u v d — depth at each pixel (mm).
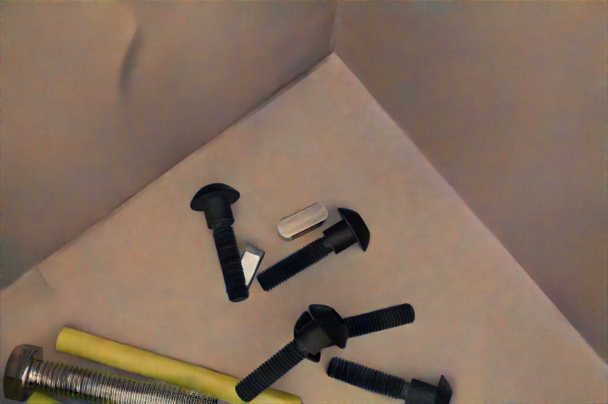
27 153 294
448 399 358
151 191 389
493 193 364
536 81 286
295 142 397
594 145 281
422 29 326
